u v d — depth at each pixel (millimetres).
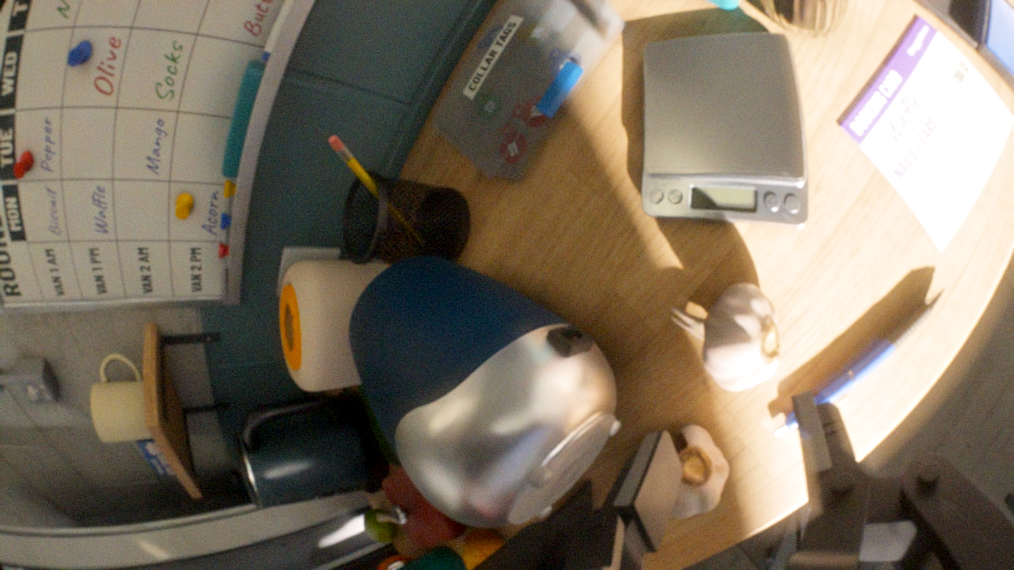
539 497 153
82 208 119
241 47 174
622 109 222
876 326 125
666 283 210
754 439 171
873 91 109
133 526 193
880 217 121
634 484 83
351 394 489
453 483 135
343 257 444
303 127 284
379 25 256
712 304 191
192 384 364
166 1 89
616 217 230
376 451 437
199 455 456
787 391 160
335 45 244
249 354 425
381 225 246
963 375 387
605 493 236
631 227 224
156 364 237
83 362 175
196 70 155
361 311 212
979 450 279
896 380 113
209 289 301
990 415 272
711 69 163
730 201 173
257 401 501
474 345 158
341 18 227
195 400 384
